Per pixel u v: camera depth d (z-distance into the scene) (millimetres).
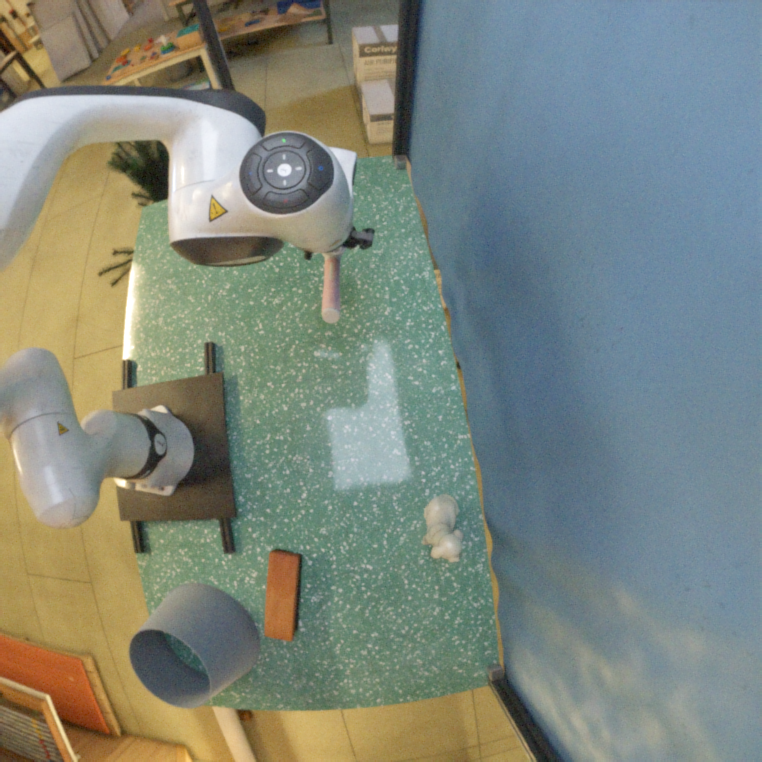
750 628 103
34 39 2677
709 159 120
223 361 743
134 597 1301
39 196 151
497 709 1194
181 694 462
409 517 675
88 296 1648
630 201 198
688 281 160
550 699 362
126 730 1084
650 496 221
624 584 240
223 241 284
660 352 195
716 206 125
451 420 718
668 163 151
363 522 673
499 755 1115
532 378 407
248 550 656
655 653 187
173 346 751
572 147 233
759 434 120
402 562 655
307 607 631
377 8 2396
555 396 354
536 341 394
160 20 2589
